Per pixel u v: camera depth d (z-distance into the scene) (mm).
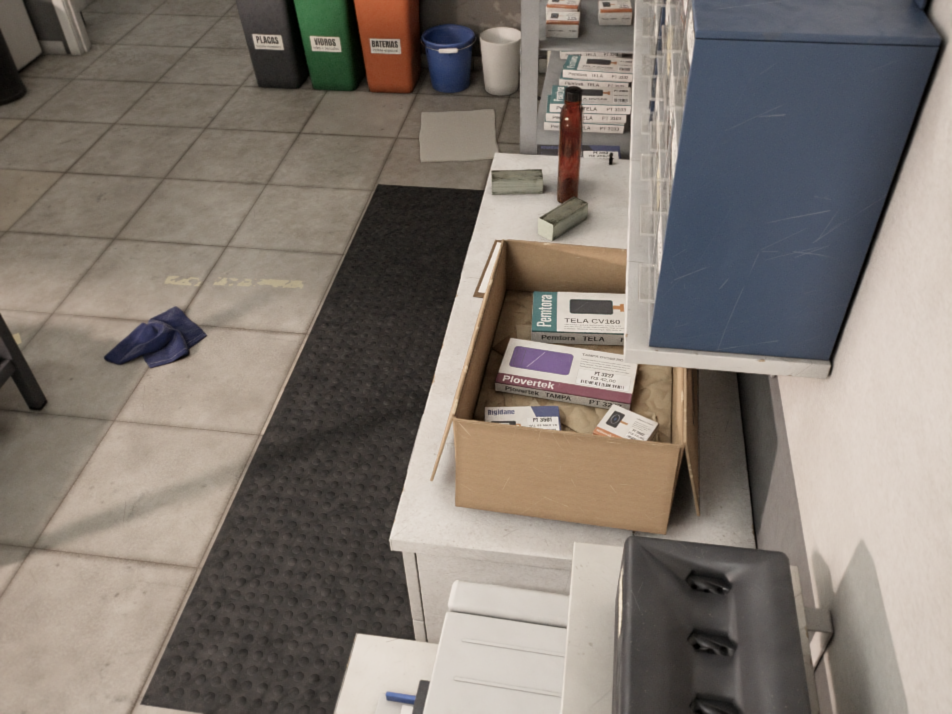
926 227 581
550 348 1174
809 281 715
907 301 605
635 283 866
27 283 2968
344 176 3466
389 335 2703
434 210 3249
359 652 1090
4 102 4045
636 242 920
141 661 1891
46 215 3300
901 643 565
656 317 766
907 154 629
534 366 1148
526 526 1049
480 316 1117
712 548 632
